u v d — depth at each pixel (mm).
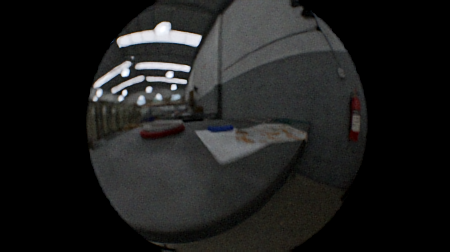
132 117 5070
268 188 96
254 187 90
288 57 800
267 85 1287
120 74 3575
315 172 609
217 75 2586
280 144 221
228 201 71
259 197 86
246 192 84
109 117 1618
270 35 863
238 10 1070
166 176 99
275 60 1013
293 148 183
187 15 1656
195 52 5540
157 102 16415
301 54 599
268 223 323
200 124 609
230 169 135
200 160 161
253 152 192
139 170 86
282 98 1093
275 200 574
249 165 143
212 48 3147
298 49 597
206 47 3957
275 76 1110
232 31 1697
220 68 2593
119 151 105
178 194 72
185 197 70
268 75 1220
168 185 82
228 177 115
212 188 92
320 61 394
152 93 15176
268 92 1298
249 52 1437
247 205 72
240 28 1389
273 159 152
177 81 13792
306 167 761
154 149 181
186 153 186
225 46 2185
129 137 235
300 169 844
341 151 295
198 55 5966
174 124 340
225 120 816
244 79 1753
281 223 270
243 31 1351
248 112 1797
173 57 6217
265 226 300
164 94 17115
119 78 3978
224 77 2484
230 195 81
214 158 172
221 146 233
